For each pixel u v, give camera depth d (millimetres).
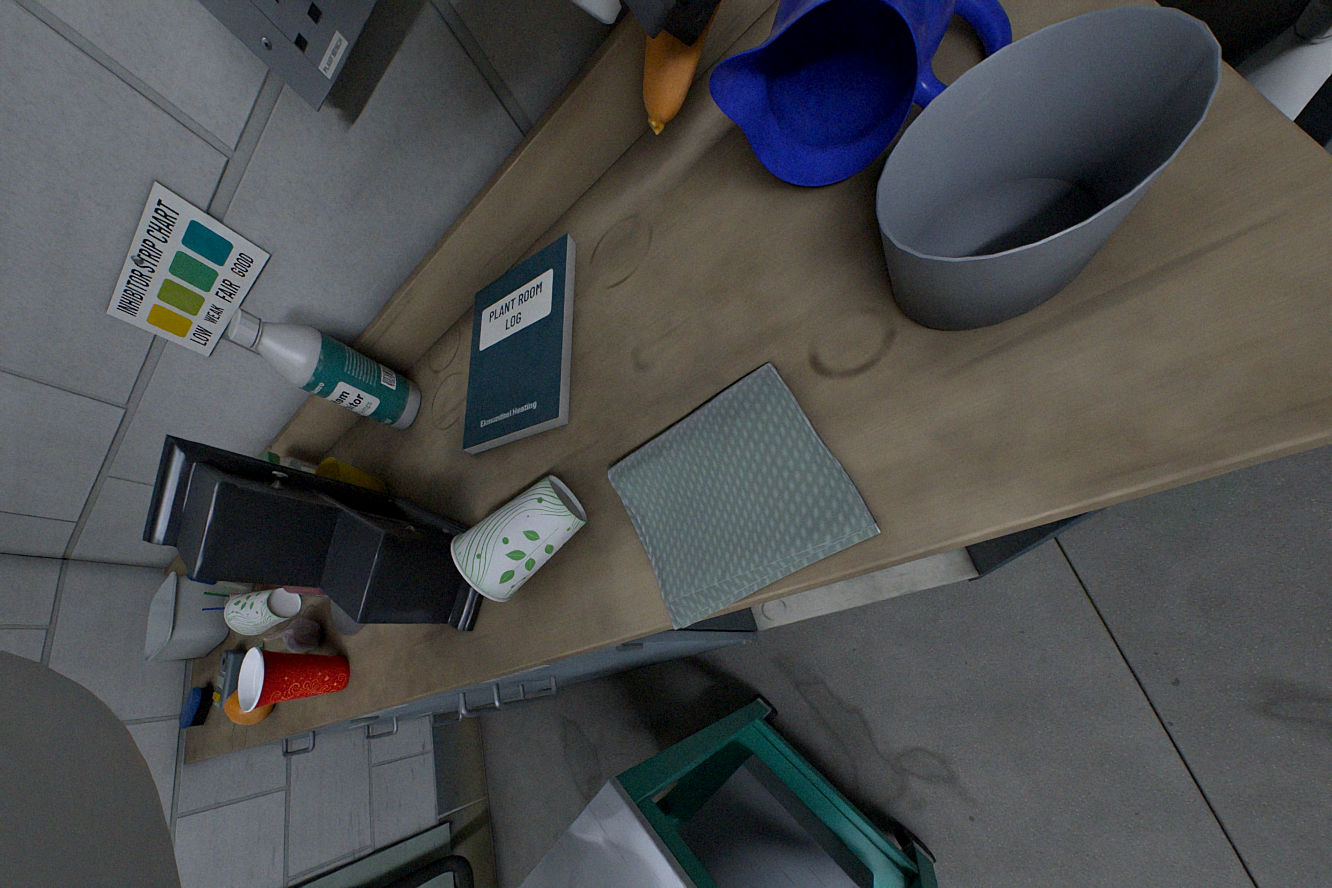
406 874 1279
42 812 73
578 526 359
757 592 287
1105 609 783
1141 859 720
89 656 925
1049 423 215
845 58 294
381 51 340
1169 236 200
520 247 485
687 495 311
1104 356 207
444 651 476
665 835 439
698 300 347
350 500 511
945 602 917
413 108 375
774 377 284
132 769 93
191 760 950
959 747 871
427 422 566
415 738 1463
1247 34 449
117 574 1002
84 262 434
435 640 489
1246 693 683
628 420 371
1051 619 821
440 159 412
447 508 512
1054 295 218
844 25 288
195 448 394
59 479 712
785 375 297
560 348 412
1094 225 171
